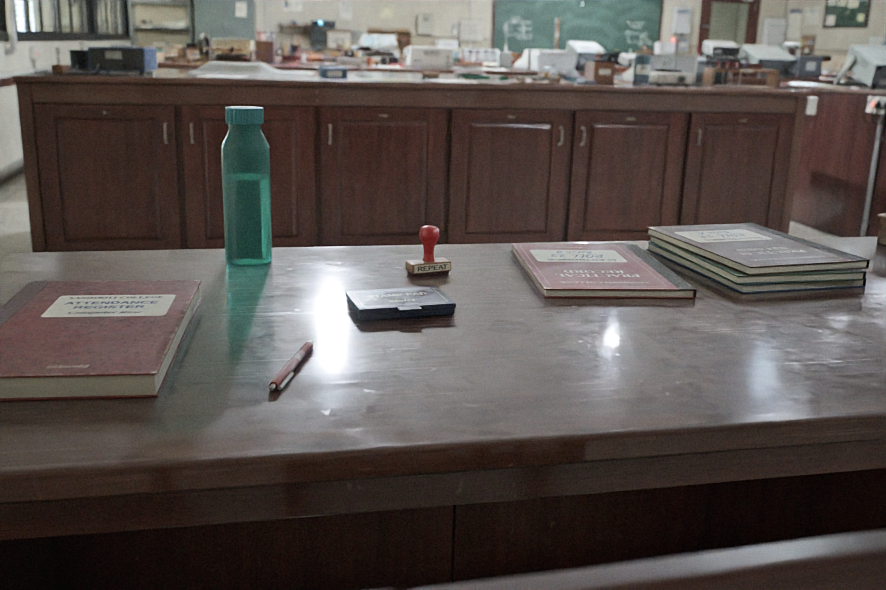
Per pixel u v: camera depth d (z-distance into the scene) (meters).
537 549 1.614
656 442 0.772
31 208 3.961
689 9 15.241
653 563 0.428
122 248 4.084
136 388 0.806
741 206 4.693
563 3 14.843
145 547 1.452
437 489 0.800
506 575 1.616
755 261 1.237
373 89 4.136
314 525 1.505
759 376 0.906
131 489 0.683
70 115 3.878
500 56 6.914
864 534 0.459
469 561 1.591
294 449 0.714
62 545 1.421
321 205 4.233
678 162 4.547
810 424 0.803
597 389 0.859
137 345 0.872
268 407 0.794
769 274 1.219
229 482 0.698
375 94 4.144
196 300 1.087
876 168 5.020
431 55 6.745
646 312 1.116
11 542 1.170
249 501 0.764
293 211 4.203
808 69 7.706
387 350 0.951
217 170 4.075
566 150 4.404
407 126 4.202
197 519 0.759
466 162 4.313
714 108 4.521
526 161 4.374
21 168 6.925
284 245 4.239
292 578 1.525
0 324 0.921
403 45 14.501
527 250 1.378
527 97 4.300
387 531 1.538
